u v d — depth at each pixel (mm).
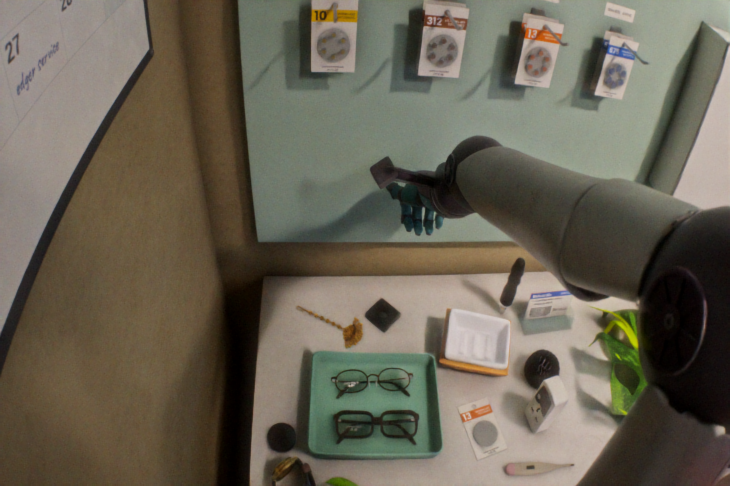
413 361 777
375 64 626
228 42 610
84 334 331
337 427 681
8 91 203
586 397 743
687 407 148
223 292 925
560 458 664
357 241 835
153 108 503
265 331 815
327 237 824
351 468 654
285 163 721
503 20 589
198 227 732
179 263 624
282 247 864
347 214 794
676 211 190
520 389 757
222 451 828
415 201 636
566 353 809
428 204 605
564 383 764
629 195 226
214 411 792
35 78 233
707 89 581
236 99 668
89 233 349
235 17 587
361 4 570
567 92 662
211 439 751
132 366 433
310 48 605
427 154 727
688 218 190
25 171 231
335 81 639
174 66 571
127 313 430
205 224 780
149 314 495
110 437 358
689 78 627
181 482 554
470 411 727
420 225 705
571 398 743
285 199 765
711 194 709
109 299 387
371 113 675
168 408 538
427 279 921
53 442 257
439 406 702
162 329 539
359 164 731
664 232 185
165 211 562
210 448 737
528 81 617
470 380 769
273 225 799
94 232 359
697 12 557
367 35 598
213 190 770
